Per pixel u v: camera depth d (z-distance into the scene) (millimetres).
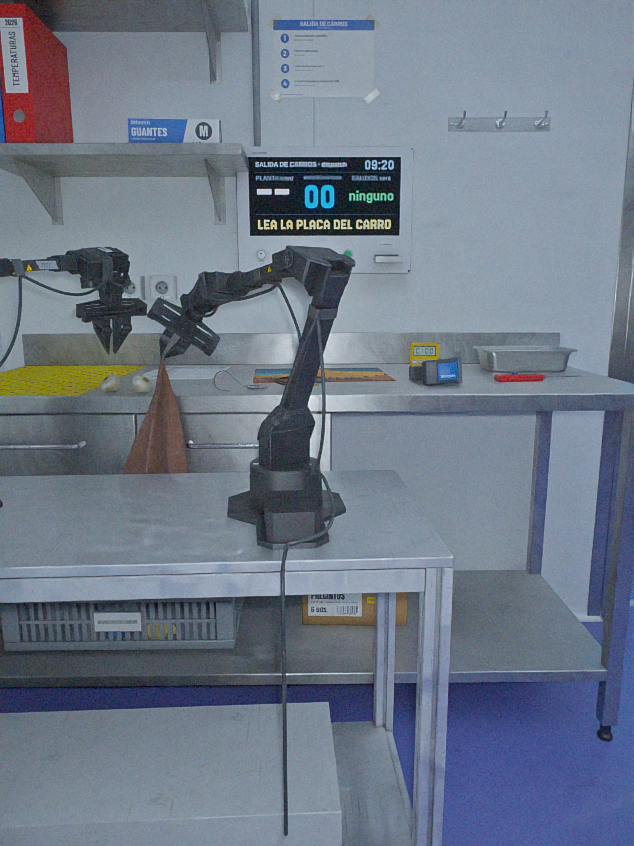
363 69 1925
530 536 2158
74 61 1911
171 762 1228
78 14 1774
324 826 1114
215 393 1460
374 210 1921
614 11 1904
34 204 1990
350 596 1815
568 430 2154
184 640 1696
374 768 1352
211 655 1685
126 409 1438
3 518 1102
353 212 1921
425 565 934
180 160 1735
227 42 1907
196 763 1225
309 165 1893
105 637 1747
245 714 1368
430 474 2178
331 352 2059
